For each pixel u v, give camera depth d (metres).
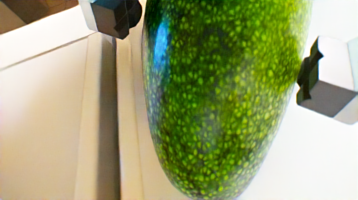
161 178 0.101
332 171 0.088
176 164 0.073
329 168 0.089
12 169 0.124
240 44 0.068
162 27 0.077
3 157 0.130
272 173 0.092
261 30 0.069
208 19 0.070
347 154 0.090
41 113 0.142
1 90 0.165
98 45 0.168
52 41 0.187
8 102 0.156
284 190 0.088
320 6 0.139
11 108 0.152
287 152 0.095
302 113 0.103
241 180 0.072
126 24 0.089
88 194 0.104
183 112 0.070
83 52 0.168
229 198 0.073
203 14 0.070
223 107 0.067
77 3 1.808
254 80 0.068
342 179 0.086
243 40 0.068
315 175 0.088
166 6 0.078
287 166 0.092
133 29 0.170
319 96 0.065
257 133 0.070
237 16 0.069
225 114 0.068
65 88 0.150
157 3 0.082
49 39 0.190
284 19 0.072
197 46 0.070
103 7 0.079
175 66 0.072
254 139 0.070
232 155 0.068
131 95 0.132
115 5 0.080
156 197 0.097
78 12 0.204
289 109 0.106
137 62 0.148
